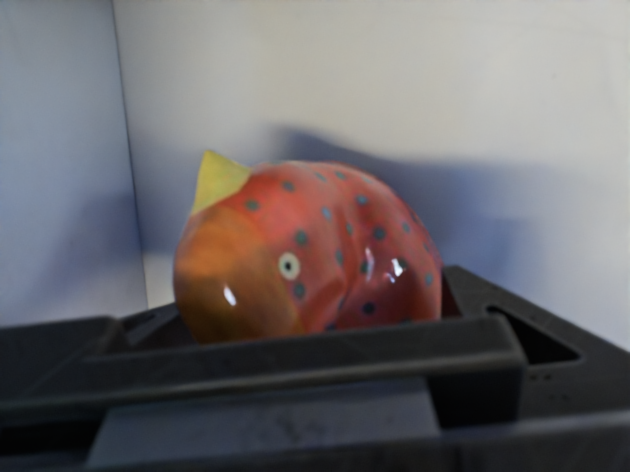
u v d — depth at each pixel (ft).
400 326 0.199
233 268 0.283
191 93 0.547
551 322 0.300
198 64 0.532
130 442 0.180
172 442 0.177
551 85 0.432
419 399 0.177
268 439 0.172
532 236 0.483
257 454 0.168
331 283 0.334
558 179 0.457
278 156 0.540
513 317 0.312
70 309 0.539
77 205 0.528
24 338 0.230
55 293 0.515
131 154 0.603
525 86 0.439
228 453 0.170
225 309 0.276
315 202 0.347
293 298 0.307
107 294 0.596
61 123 0.492
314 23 0.478
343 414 0.176
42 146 0.473
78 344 0.220
